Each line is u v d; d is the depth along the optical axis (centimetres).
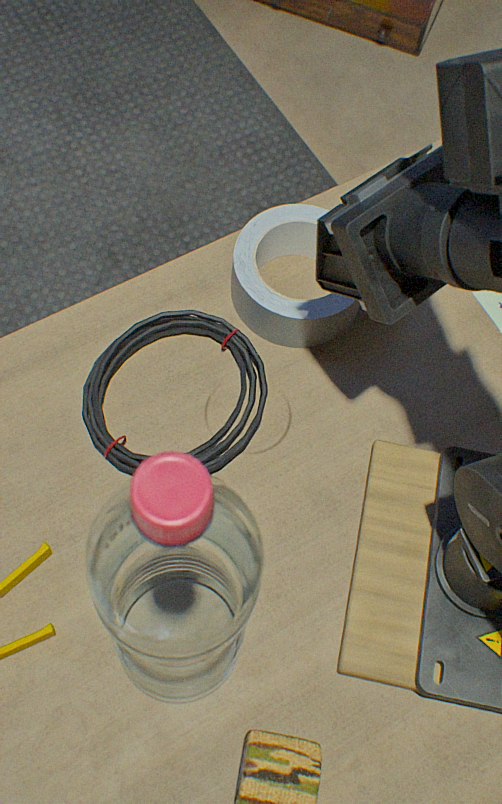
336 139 215.6
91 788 57.8
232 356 72.7
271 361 72.8
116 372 71.3
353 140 215.9
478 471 53.1
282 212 73.6
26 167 204.7
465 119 42.9
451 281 49.2
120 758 58.7
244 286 70.1
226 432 69.7
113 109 214.5
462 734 60.9
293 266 77.1
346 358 73.4
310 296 75.8
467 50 232.4
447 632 61.4
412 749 60.2
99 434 67.3
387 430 70.7
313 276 76.8
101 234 197.9
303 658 62.4
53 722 59.4
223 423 70.0
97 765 58.4
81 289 191.4
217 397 71.0
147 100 216.5
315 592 64.5
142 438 68.9
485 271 45.8
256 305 70.0
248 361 70.9
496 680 60.2
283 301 69.7
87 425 68.0
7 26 224.0
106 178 204.9
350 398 71.8
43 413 69.3
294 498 67.6
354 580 63.7
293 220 73.3
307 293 75.9
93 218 199.7
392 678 60.8
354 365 73.1
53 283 191.5
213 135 212.9
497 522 52.3
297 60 226.4
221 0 234.1
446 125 44.2
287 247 76.5
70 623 62.3
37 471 67.1
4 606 62.5
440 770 59.8
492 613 61.6
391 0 224.7
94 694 60.4
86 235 197.7
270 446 69.4
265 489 67.8
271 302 69.6
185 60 223.3
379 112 220.5
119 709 60.1
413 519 66.0
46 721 59.4
